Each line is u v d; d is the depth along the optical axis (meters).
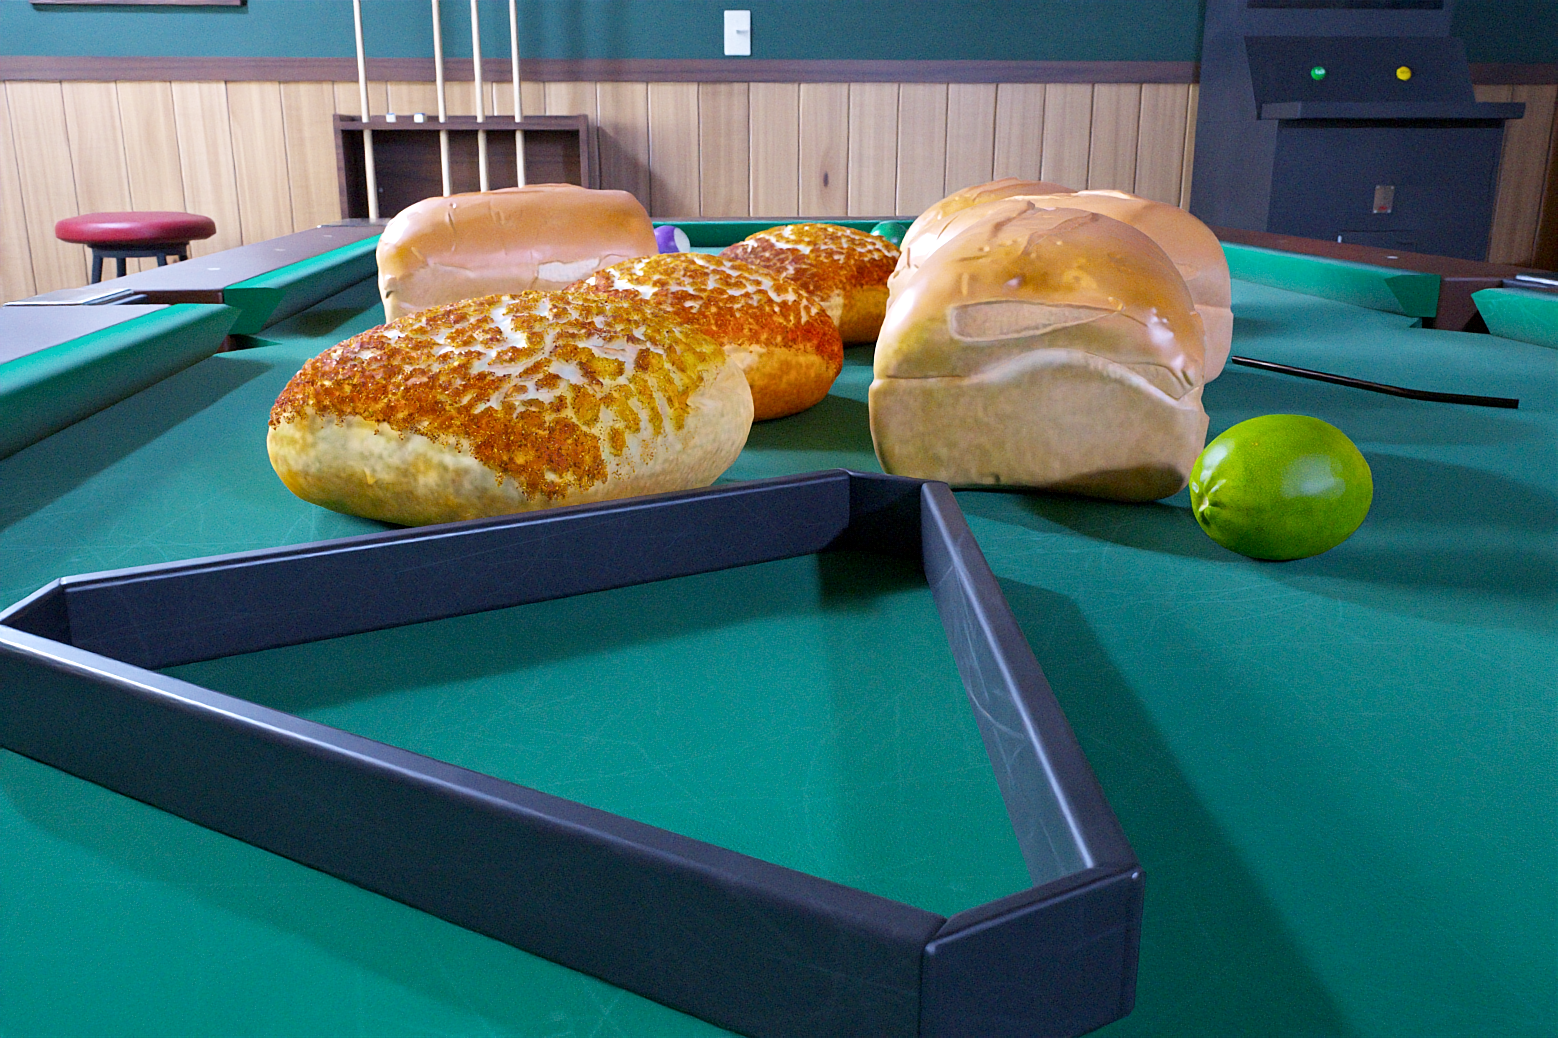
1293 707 0.373
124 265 3.378
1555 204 3.994
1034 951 0.223
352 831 0.278
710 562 0.489
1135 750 0.347
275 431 0.545
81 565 0.502
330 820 0.281
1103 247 0.582
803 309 0.759
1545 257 4.037
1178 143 3.833
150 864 0.293
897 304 0.593
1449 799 0.321
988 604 0.363
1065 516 0.566
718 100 3.675
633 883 0.239
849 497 0.514
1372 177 3.387
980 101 3.745
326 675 0.397
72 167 3.562
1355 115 3.249
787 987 0.226
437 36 3.411
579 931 0.249
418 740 0.353
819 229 1.057
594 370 0.519
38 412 0.672
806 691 0.385
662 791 0.325
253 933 0.267
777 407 0.746
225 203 3.622
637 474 0.532
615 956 0.246
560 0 3.565
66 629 0.383
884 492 0.505
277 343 1.075
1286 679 0.393
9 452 0.671
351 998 0.246
